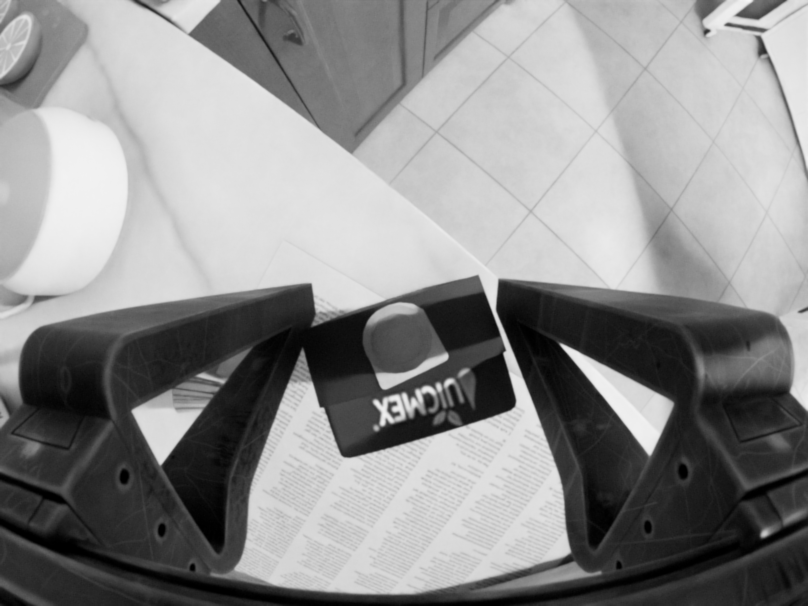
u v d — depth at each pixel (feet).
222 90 0.815
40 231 0.601
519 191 3.710
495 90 3.640
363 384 0.316
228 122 0.821
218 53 1.210
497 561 0.882
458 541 0.878
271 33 1.357
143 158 0.829
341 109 2.503
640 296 0.210
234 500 0.224
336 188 0.829
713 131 3.601
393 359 0.294
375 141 3.700
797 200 3.620
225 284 0.847
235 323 0.233
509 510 0.871
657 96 3.595
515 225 3.734
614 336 0.182
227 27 1.137
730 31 3.472
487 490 0.867
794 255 3.674
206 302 0.233
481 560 0.882
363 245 0.836
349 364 0.318
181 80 0.814
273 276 0.841
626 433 0.235
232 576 0.885
